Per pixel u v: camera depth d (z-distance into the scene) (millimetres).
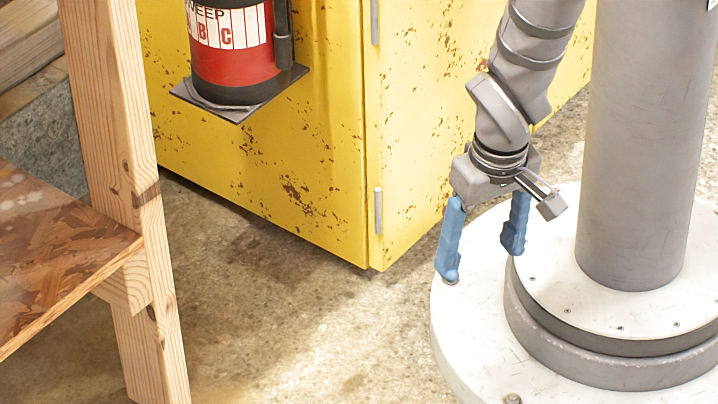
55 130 2250
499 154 1669
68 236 1772
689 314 1930
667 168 1829
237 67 1890
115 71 1618
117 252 1748
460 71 2098
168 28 2153
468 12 2048
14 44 2158
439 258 1786
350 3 1880
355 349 2096
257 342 2112
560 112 2492
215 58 1887
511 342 2033
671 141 1801
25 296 1696
